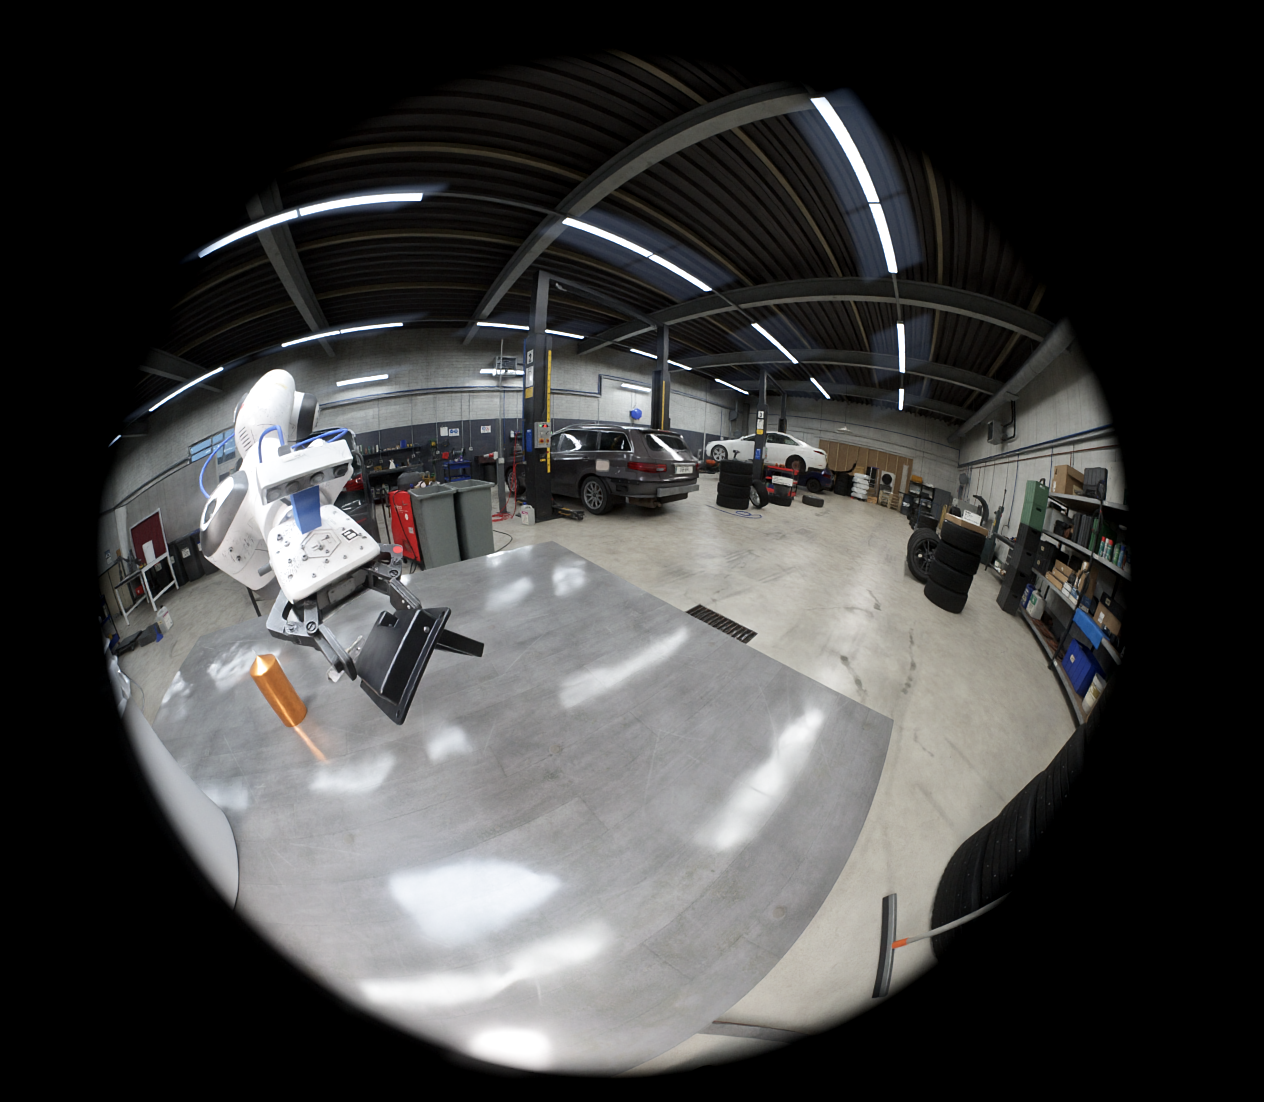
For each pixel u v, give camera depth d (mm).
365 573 215
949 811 341
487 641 614
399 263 2422
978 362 1967
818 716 407
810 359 6281
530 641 627
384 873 136
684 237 2800
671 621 717
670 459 4077
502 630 657
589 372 9238
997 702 645
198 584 1436
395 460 6476
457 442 7474
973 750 513
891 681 1206
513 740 387
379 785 254
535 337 3345
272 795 130
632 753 380
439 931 93
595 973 82
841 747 333
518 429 8518
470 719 412
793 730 390
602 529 3943
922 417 7797
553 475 5104
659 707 466
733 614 2039
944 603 1837
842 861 159
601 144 867
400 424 6212
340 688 396
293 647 451
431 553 1715
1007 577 1573
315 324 2398
